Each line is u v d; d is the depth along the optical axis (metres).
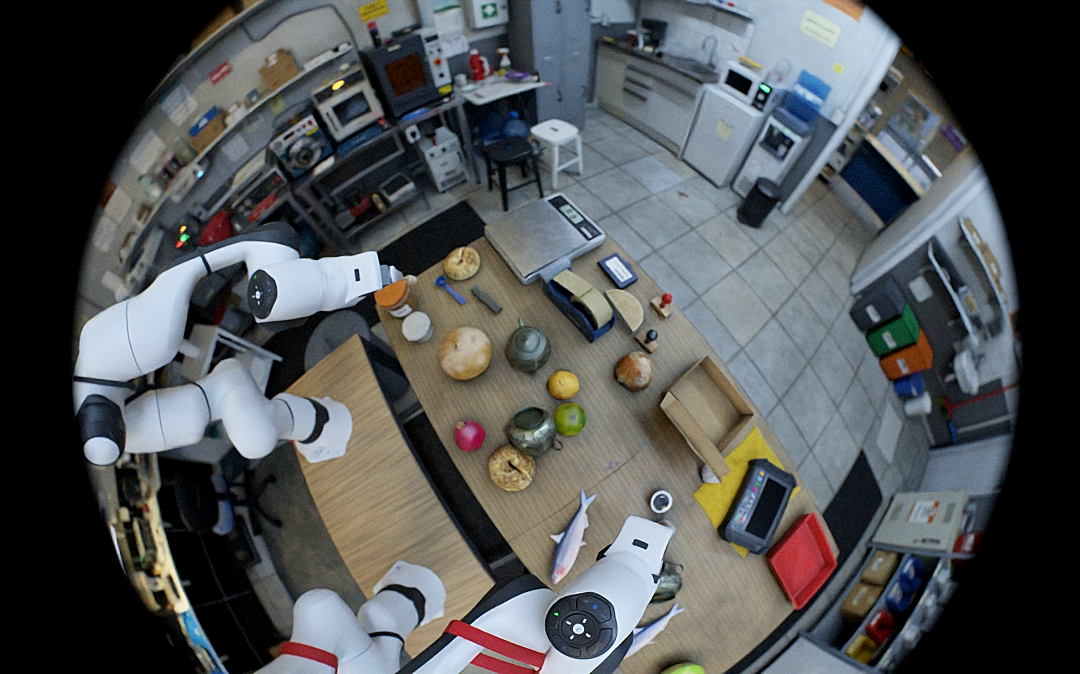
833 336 1.698
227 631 0.629
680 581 0.495
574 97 2.080
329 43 0.887
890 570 0.771
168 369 1.082
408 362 0.784
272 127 1.111
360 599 1.236
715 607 0.532
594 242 0.846
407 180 1.952
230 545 1.152
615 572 0.248
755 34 1.062
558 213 0.887
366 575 0.581
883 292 1.334
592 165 2.270
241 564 1.121
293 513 1.406
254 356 1.522
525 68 1.724
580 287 0.710
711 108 1.642
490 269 0.871
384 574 0.585
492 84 1.677
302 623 0.228
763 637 0.468
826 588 1.080
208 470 1.415
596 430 0.712
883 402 1.487
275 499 1.430
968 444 0.747
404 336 0.810
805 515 0.568
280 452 1.546
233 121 0.778
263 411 0.399
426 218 2.125
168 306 0.178
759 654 0.982
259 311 0.275
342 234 1.795
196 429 0.276
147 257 0.693
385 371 1.382
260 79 0.762
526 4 1.132
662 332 0.789
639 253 1.941
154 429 0.189
